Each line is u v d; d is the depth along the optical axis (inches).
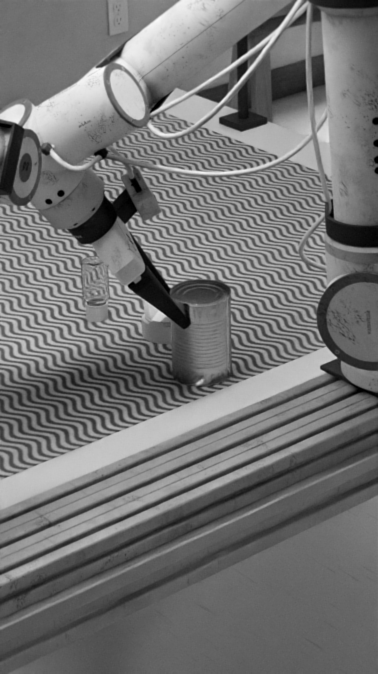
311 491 81.87
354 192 76.56
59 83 203.43
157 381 90.82
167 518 77.16
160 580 78.61
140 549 76.73
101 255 85.17
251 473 79.62
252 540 81.26
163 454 81.67
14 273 102.95
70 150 81.83
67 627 75.68
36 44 199.60
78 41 203.28
